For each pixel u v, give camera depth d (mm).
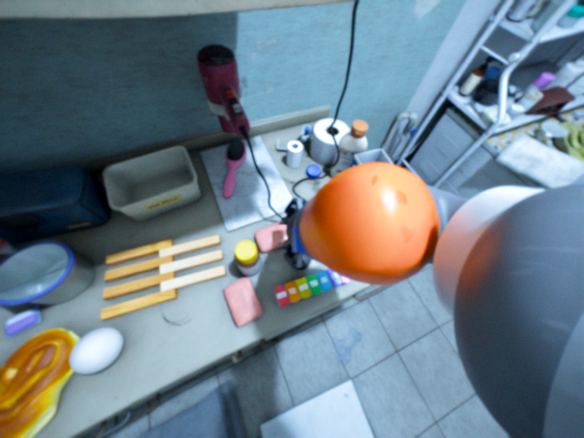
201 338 492
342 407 1140
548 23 688
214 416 1091
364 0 605
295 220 341
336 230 206
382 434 1117
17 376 408
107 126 597
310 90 761
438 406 1189
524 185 873
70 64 480
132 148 671
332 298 555
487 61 881
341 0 230
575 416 78
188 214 634
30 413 397
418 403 1187
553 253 89
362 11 625
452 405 1197
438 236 232
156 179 672
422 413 1169
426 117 1184
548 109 970
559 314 82
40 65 467
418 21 720
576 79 985
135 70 525
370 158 626
